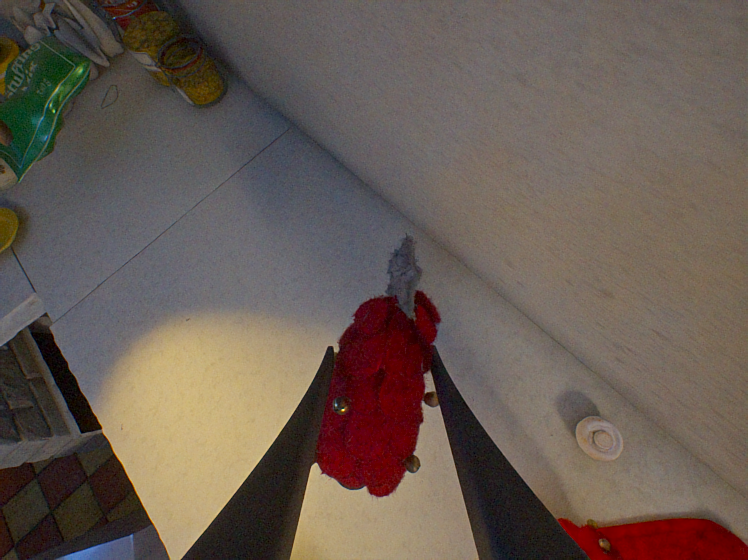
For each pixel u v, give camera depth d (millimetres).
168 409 479
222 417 466
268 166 604
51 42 515
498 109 236
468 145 289
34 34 650
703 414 315
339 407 174
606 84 171
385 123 370
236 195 591
